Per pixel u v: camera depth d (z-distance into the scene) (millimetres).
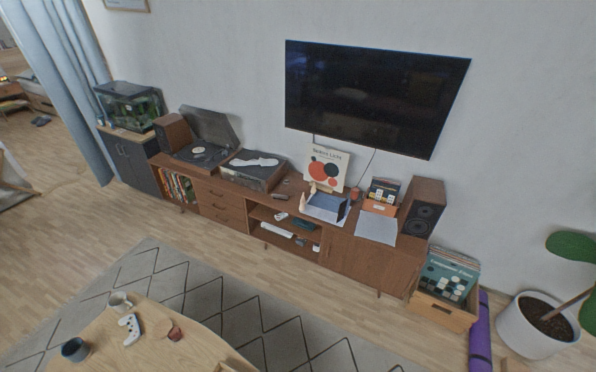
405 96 1391
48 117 4180
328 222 1646
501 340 1689
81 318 1762
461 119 1407
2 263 2100
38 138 3725
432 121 1400
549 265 1640
